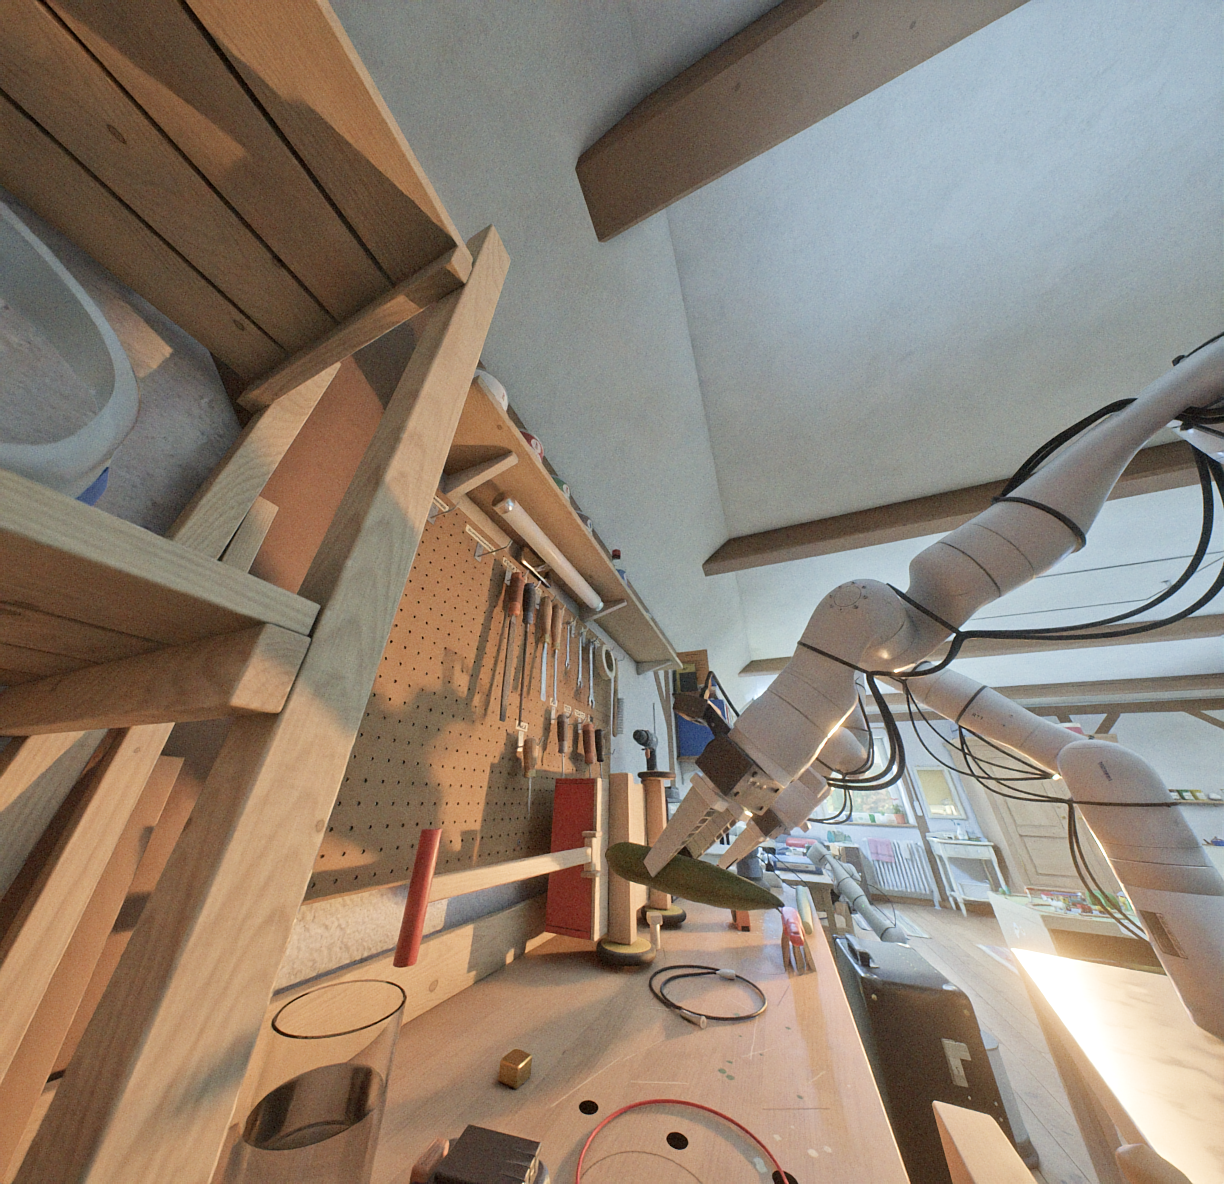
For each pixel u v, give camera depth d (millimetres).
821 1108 353
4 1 224
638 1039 446
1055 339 1203
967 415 1444
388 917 495
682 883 347
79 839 247
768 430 1528
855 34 664
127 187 293
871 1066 1030
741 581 2579
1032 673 4114
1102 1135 562
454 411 273
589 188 842
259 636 142
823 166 892
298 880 140
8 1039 207
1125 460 288
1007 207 943
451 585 674
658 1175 285
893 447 1582
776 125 756
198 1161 107
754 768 335
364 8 569
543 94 725
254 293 354
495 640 764
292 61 240
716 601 2588
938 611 351
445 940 530
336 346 364
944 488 1776
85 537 108
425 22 605
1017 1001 2497
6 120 265
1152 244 996
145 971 112
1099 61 756
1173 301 1105
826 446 1588
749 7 716
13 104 260
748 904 323
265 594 147
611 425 1259
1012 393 1363
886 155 874
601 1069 395
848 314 1159
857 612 346
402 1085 364
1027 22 721
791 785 716
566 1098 355
